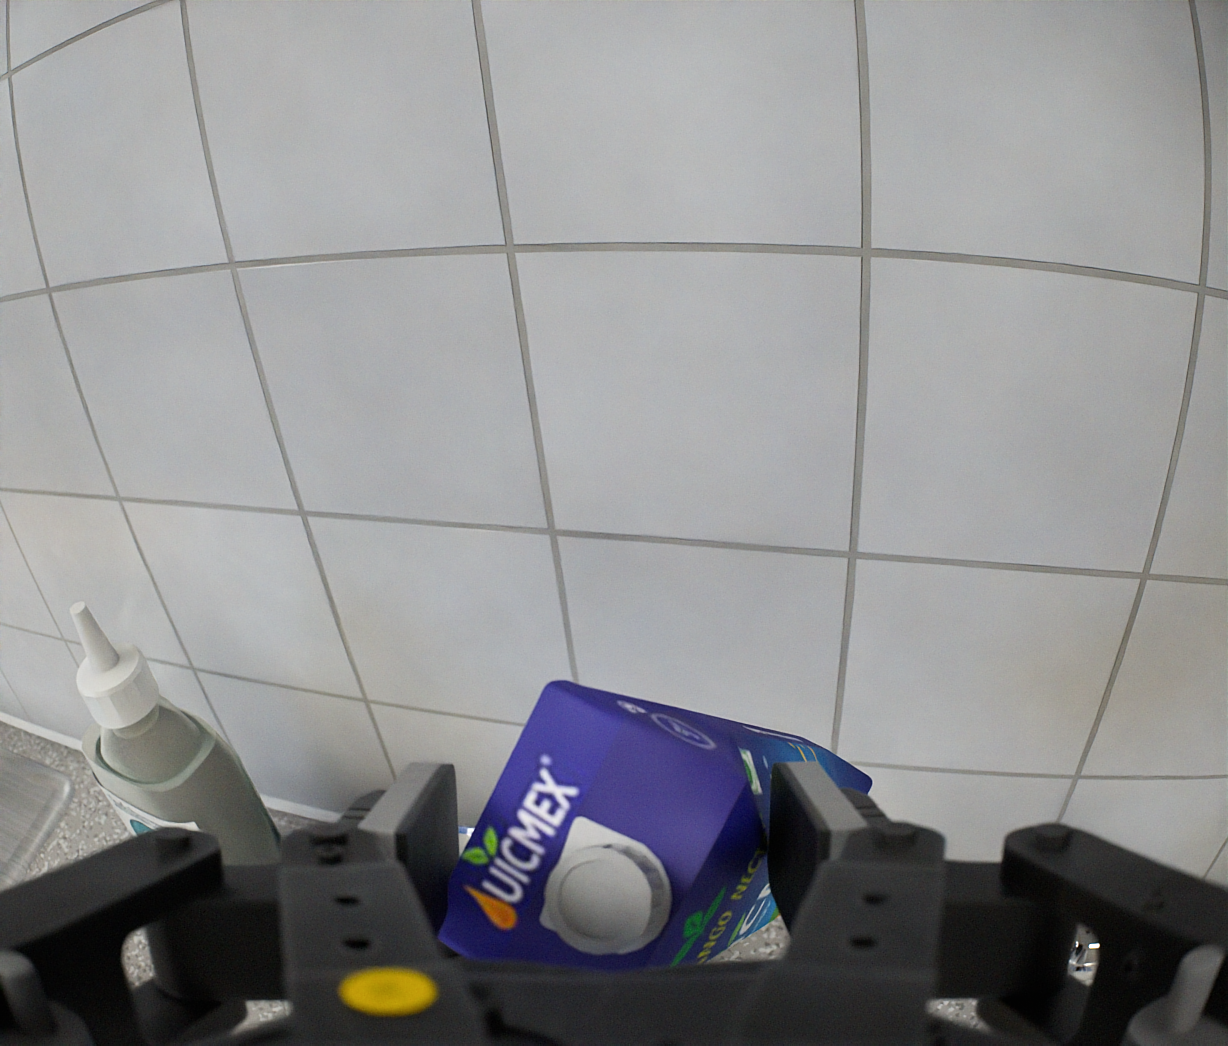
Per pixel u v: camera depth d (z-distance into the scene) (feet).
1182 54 0.562
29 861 1.469
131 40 0.809
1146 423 0.783
